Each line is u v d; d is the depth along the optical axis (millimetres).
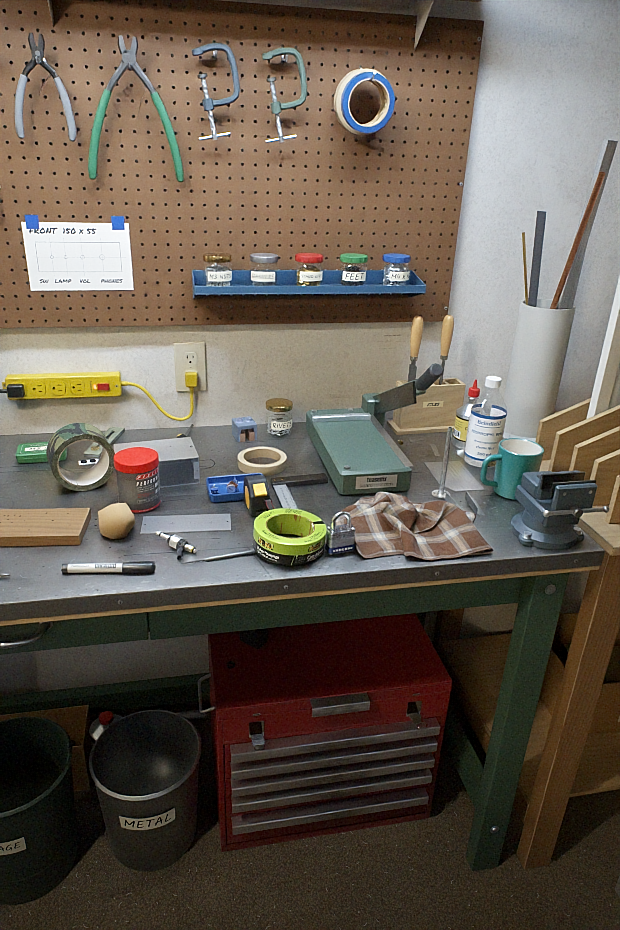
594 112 1409
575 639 1234
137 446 1280
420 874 1462
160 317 1393
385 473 1234
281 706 1338
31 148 1219
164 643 1784
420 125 1331
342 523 1124
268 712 1338
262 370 1511
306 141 1303
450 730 1622
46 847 1340
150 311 1384
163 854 1431
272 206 1342
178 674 1839
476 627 1981
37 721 1448
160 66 1203
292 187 1334
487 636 1928
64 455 1333
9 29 1138
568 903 1415
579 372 1675
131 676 1810
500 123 1382
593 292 1588
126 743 1531
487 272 1515
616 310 1247
